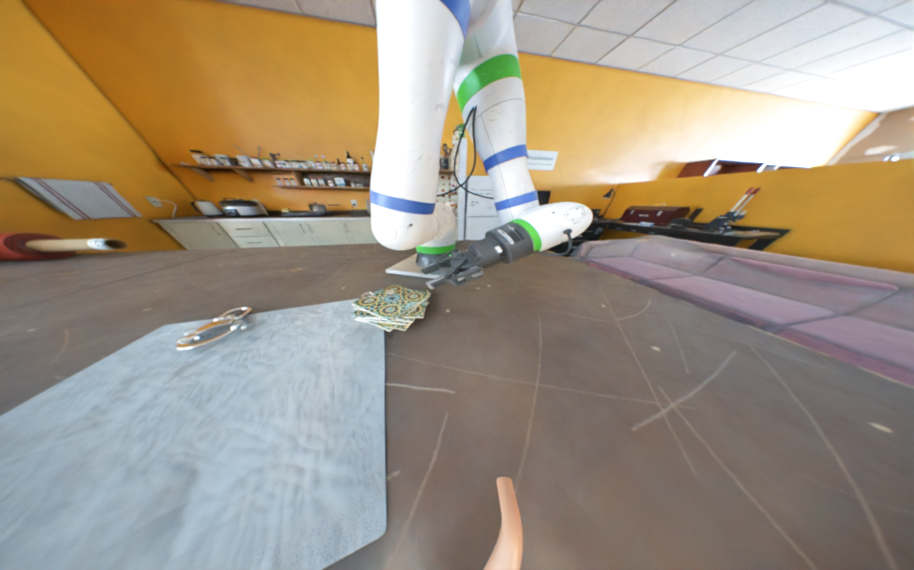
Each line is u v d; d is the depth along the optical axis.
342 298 0.419
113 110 1.623
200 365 0.246
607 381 0.228
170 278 0.520
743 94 2.516
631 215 2.586
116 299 0.410
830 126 3.078
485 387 0.220
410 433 0.176
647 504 0.135
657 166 2.958
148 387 0.217
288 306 0.386
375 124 2.020
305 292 0.445
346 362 0.252
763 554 0.116
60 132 1.362
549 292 0.452
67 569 0.110
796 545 0.120
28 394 0.209
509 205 0.413
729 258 1.372
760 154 3.172
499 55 0.279
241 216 1.957
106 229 1.507
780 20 1.538
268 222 1.968
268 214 2.348
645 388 0.220
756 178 1.808
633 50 1.850
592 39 1.727
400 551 0.117
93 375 0.231
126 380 0.225
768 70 2.118
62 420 0.184
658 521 0.128
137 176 1.713
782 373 0.240
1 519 0.127
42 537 0.120
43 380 0.226
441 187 2.547
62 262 0.648
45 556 0.114
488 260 0.325
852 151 3.341
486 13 0.227
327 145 2.057
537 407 0.199
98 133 1.528
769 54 1.891
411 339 0.296
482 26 0.235
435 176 0.304
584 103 2.249
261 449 0.163
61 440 0.169
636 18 1.527
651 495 0.140
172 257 0.710
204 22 1.456
